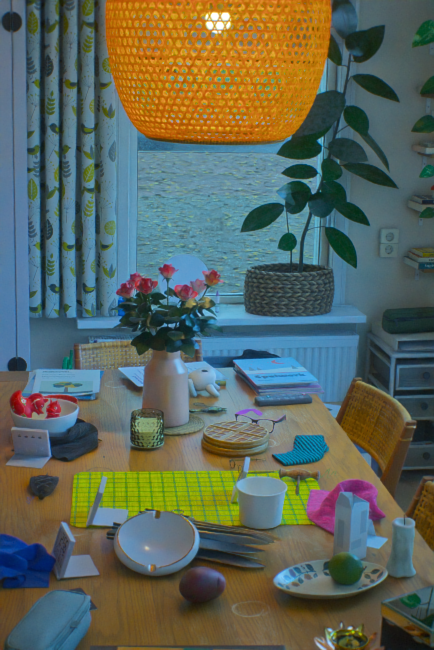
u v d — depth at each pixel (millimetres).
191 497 2726
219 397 3496
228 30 2525
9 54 4206
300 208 4790
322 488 2807
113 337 4870
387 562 2362
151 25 4688
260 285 4867
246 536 2382
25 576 2284
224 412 3358
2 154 4287
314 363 4999
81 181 4716
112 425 3222
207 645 2045
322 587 2279
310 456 2993
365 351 5205
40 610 2025
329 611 2203
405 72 4931
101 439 3108
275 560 2413
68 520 2586
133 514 2621
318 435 3099
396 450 3194
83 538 2495
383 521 2623
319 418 3326
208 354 4901
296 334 5003
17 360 4475
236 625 2141
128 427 3209
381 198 5046
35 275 4678
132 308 3091
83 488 2764
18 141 4285
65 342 4943
